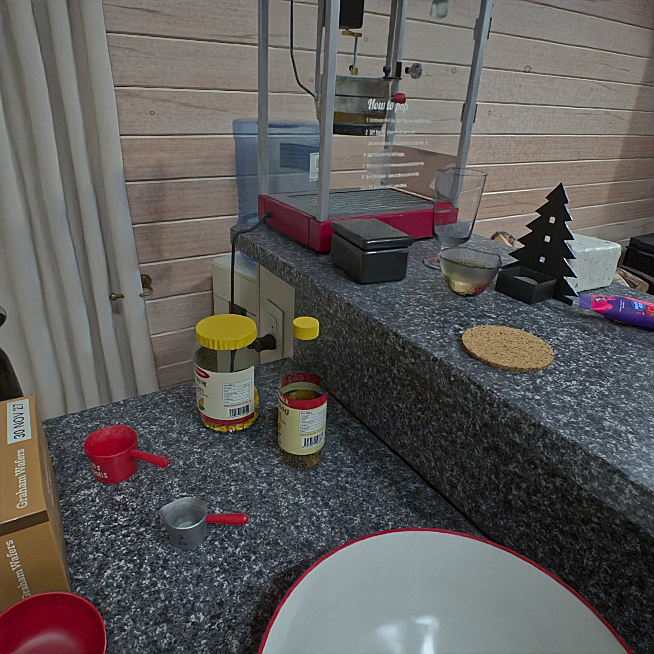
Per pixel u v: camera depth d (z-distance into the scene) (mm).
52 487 518
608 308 627
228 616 468
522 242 730
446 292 707
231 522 528
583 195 2583
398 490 628
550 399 473
